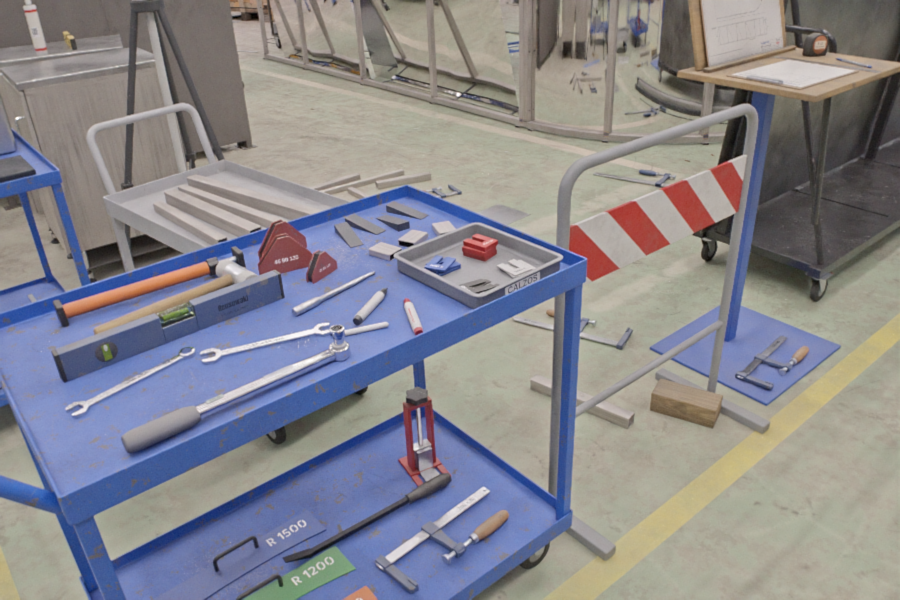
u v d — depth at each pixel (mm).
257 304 1343
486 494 1808
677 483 2040
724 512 1938
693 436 2212
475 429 2281
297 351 1215
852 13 3070
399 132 5143
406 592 1574
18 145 2440
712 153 4519
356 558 1661
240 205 2223
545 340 2714
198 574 1626
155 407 1092
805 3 2773
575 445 2198
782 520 1903
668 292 2998
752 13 2229
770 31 2299
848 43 3174
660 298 2957
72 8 3971
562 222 1539
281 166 4587
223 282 1388
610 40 4472
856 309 2825
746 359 2536
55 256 3531
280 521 1768
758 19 2252
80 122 2962
